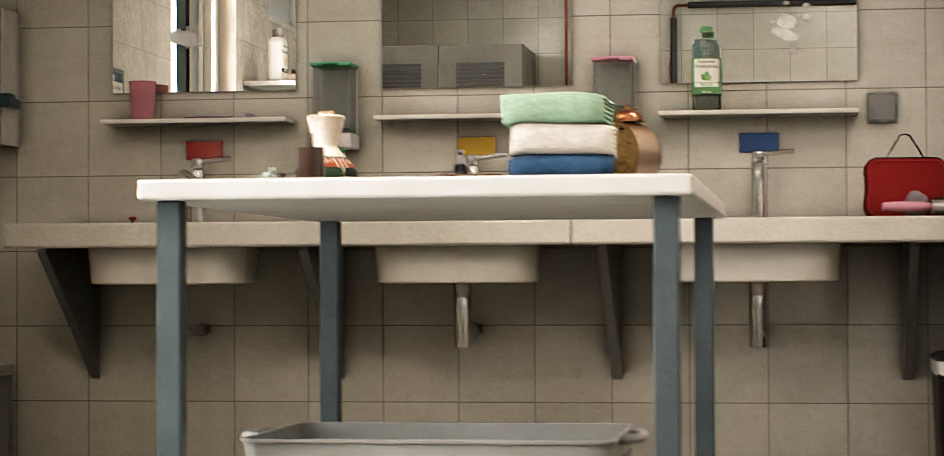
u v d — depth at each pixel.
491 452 3.195
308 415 5.789
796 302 5.608
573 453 3.177
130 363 5.862
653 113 5.670
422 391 5.745
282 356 5.802
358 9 5.788
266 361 5.808
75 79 5.897
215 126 5.839
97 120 5.887
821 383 5.596
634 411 5.664
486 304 5.725
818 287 5.601
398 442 3.209
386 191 3.121
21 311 5.908
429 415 5.742
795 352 5.607
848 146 5.596
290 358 5.798
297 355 5.796
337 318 4.243
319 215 3.905
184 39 5.846
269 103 5.818
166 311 3.188
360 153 5.780
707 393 4.137
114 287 5.872
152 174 5.862
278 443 3.240
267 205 3.403
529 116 3.389
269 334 5.808
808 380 5.601
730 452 5.626
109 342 5.871
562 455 3.180
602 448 3.176
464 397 5.729
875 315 5.579
